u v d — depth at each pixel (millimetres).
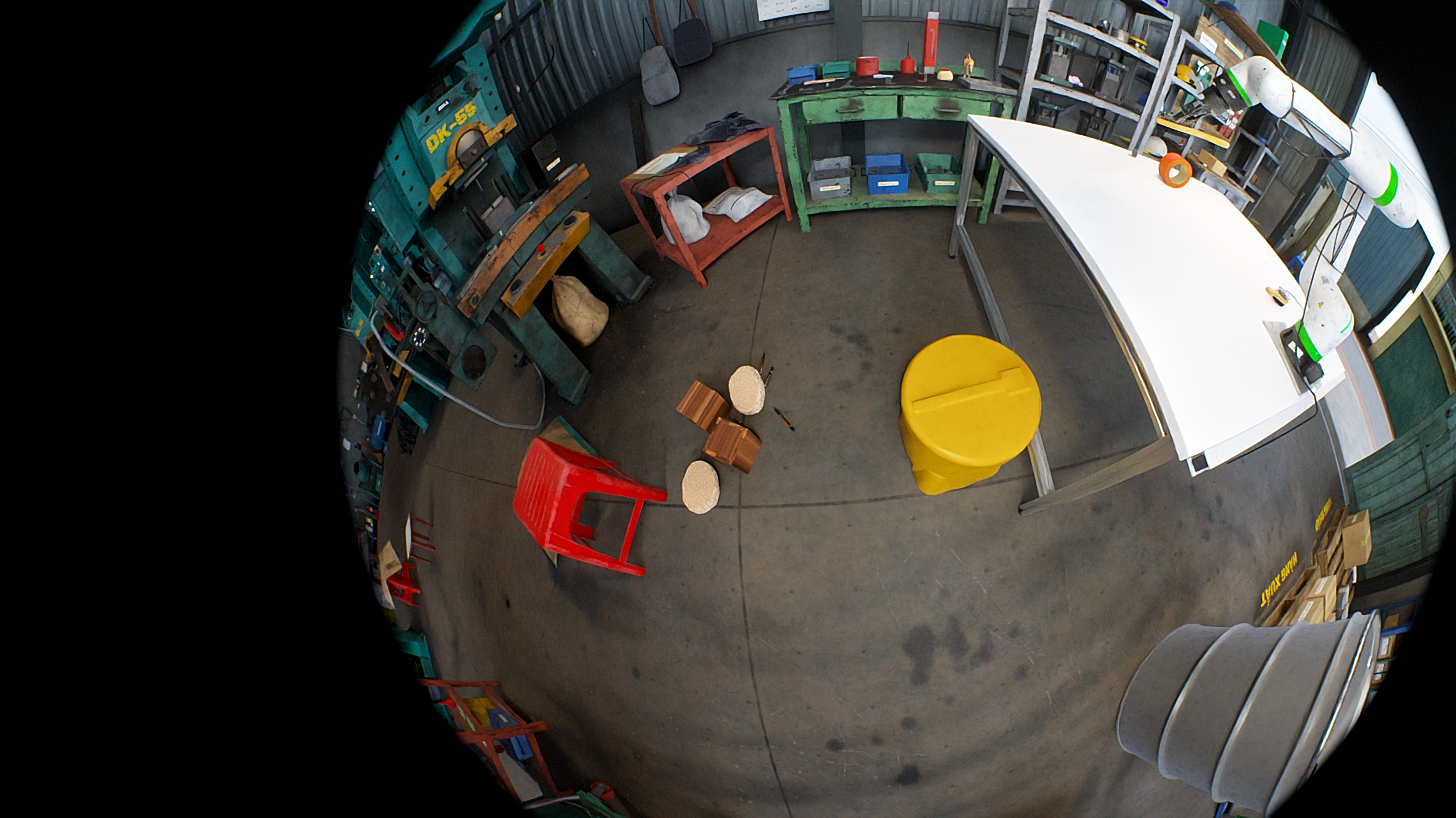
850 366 1246
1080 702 632
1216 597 743
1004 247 1651
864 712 655
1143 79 1189
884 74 1188
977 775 509
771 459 1056
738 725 573
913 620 822
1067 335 1365
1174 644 627
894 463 1069
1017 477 1052
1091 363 1295
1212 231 713
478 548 557
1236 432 346
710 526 924
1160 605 780
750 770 469
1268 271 681
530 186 1055
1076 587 856
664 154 1159
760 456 1059
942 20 1057
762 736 564
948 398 741
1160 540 910
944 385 765
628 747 367
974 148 1042
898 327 1344
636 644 654
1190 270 549
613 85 921
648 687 571
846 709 657
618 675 558
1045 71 1063
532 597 588
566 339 1297
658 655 655
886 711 660
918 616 828
